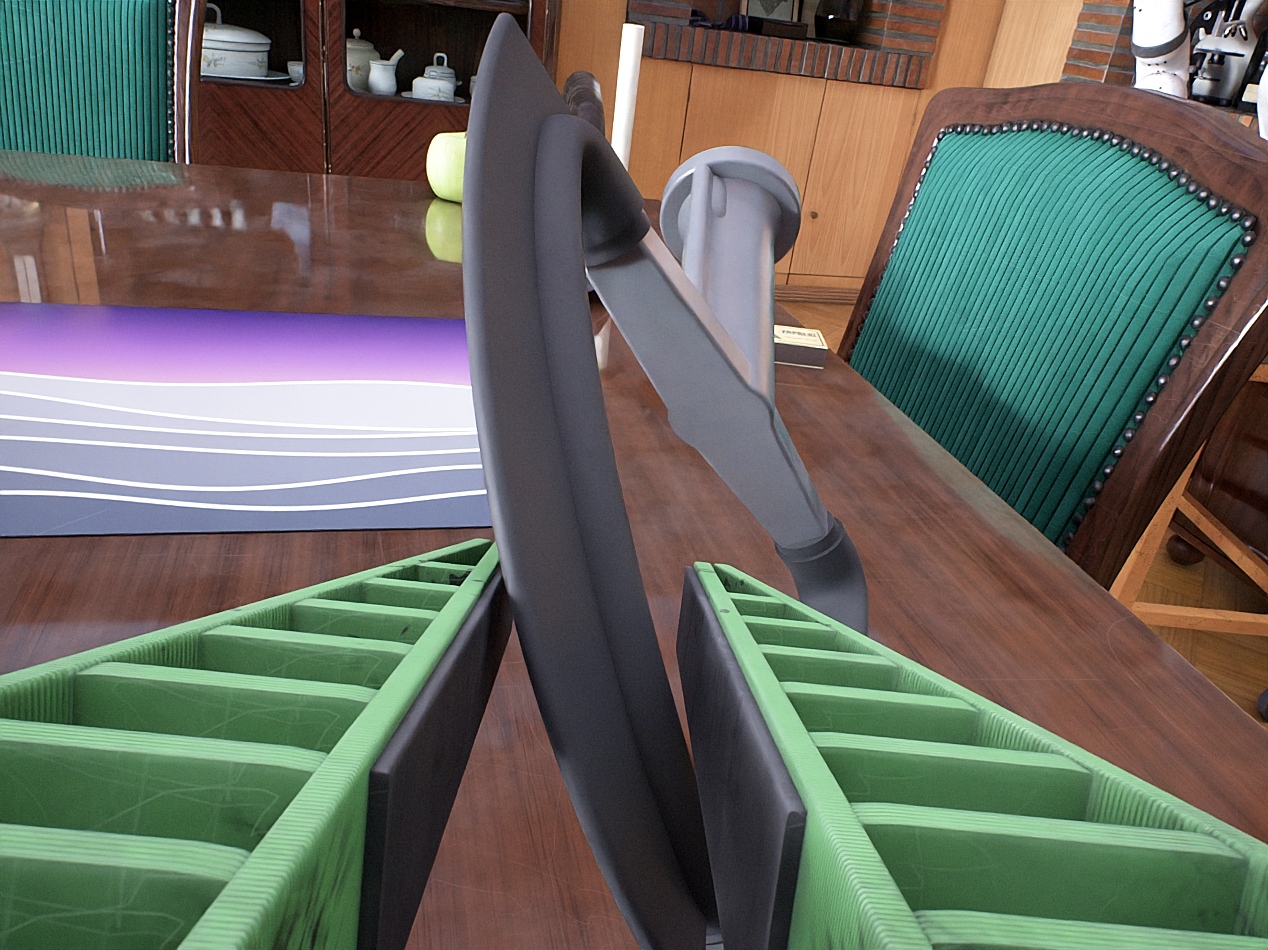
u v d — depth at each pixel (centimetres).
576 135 11.4
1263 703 163.5
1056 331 67.2
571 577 9.1
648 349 14.6
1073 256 67.0
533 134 11.1
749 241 17.4
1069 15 297.3
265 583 36.3
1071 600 42.5
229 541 38.4
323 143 255.0
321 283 68.5
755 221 17.8
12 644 31.6
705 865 10.0
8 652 31.3
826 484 49.8
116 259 67.6
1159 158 64.4
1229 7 247.9
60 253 67.3
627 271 13.5
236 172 96.0
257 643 6.5
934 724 6.7
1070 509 65.3
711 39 307.5
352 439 47.4
